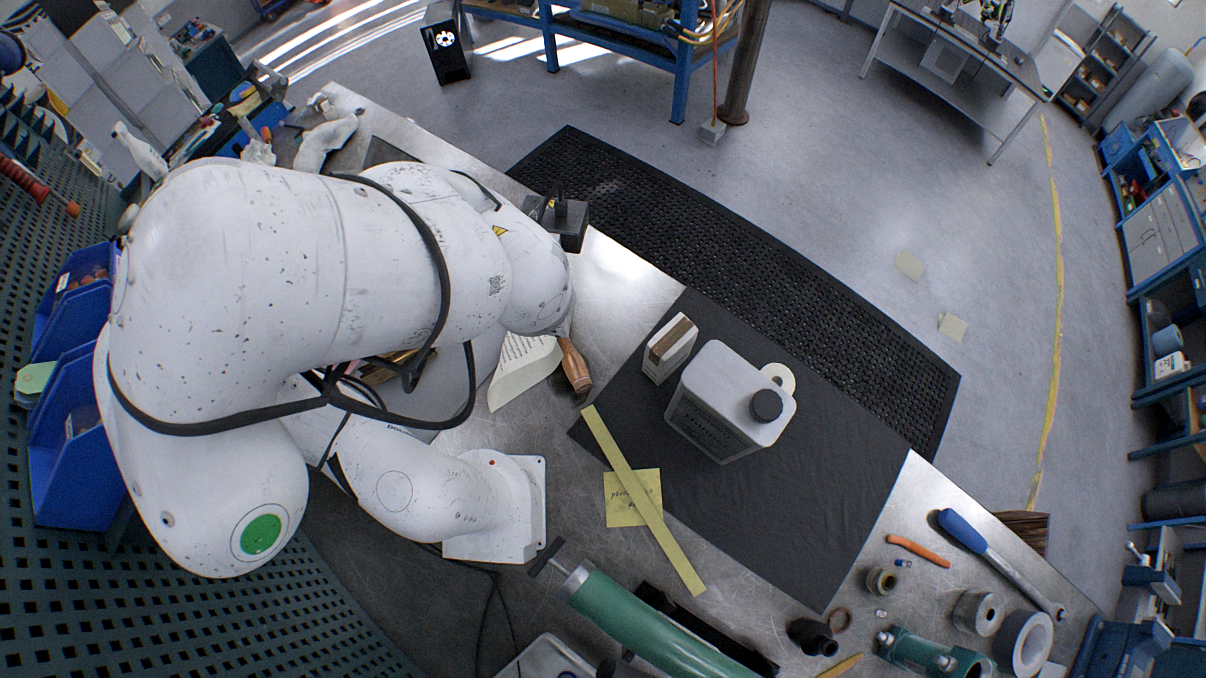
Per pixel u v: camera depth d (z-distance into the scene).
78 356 0.160
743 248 1.745
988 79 2.294
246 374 0.090
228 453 0.091
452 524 0.283
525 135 2.068
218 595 0.255
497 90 2.267
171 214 0.063
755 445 0.381
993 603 0.377
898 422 1.430
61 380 0.139
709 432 0.455
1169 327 1.209
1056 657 0.342
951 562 0.459
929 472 0.521
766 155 2.006
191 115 0.867
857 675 0.403
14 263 0.149
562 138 2.036
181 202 0.065
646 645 0.358
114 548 0.150
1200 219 0.997
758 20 1.511
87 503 0.135
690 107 2.164
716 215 1.818
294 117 0.915
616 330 0.621
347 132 0.814
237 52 3.431
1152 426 1.293
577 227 0.381
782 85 2.305
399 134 0.826
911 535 0.484
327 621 0.381
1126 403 1.381
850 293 1.666
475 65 2.421
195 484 0.080
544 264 0.274
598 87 2.247
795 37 2.641
